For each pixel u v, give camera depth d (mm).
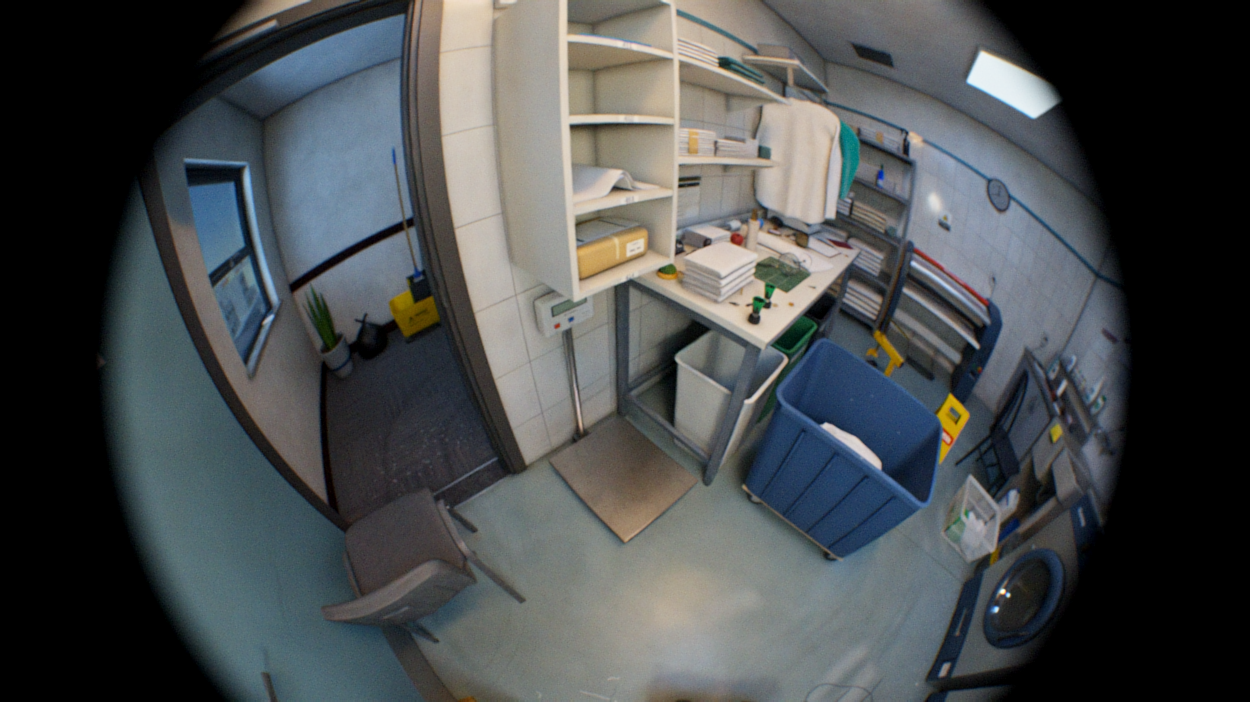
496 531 1338
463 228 862
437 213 767
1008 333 1139
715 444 1452
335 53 519
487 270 994
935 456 707
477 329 1060
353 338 2347
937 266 1650
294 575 388
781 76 1229
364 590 621
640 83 697
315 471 1218
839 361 1188
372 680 329
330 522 865
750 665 785
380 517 890
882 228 1984
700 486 1521
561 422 1640
